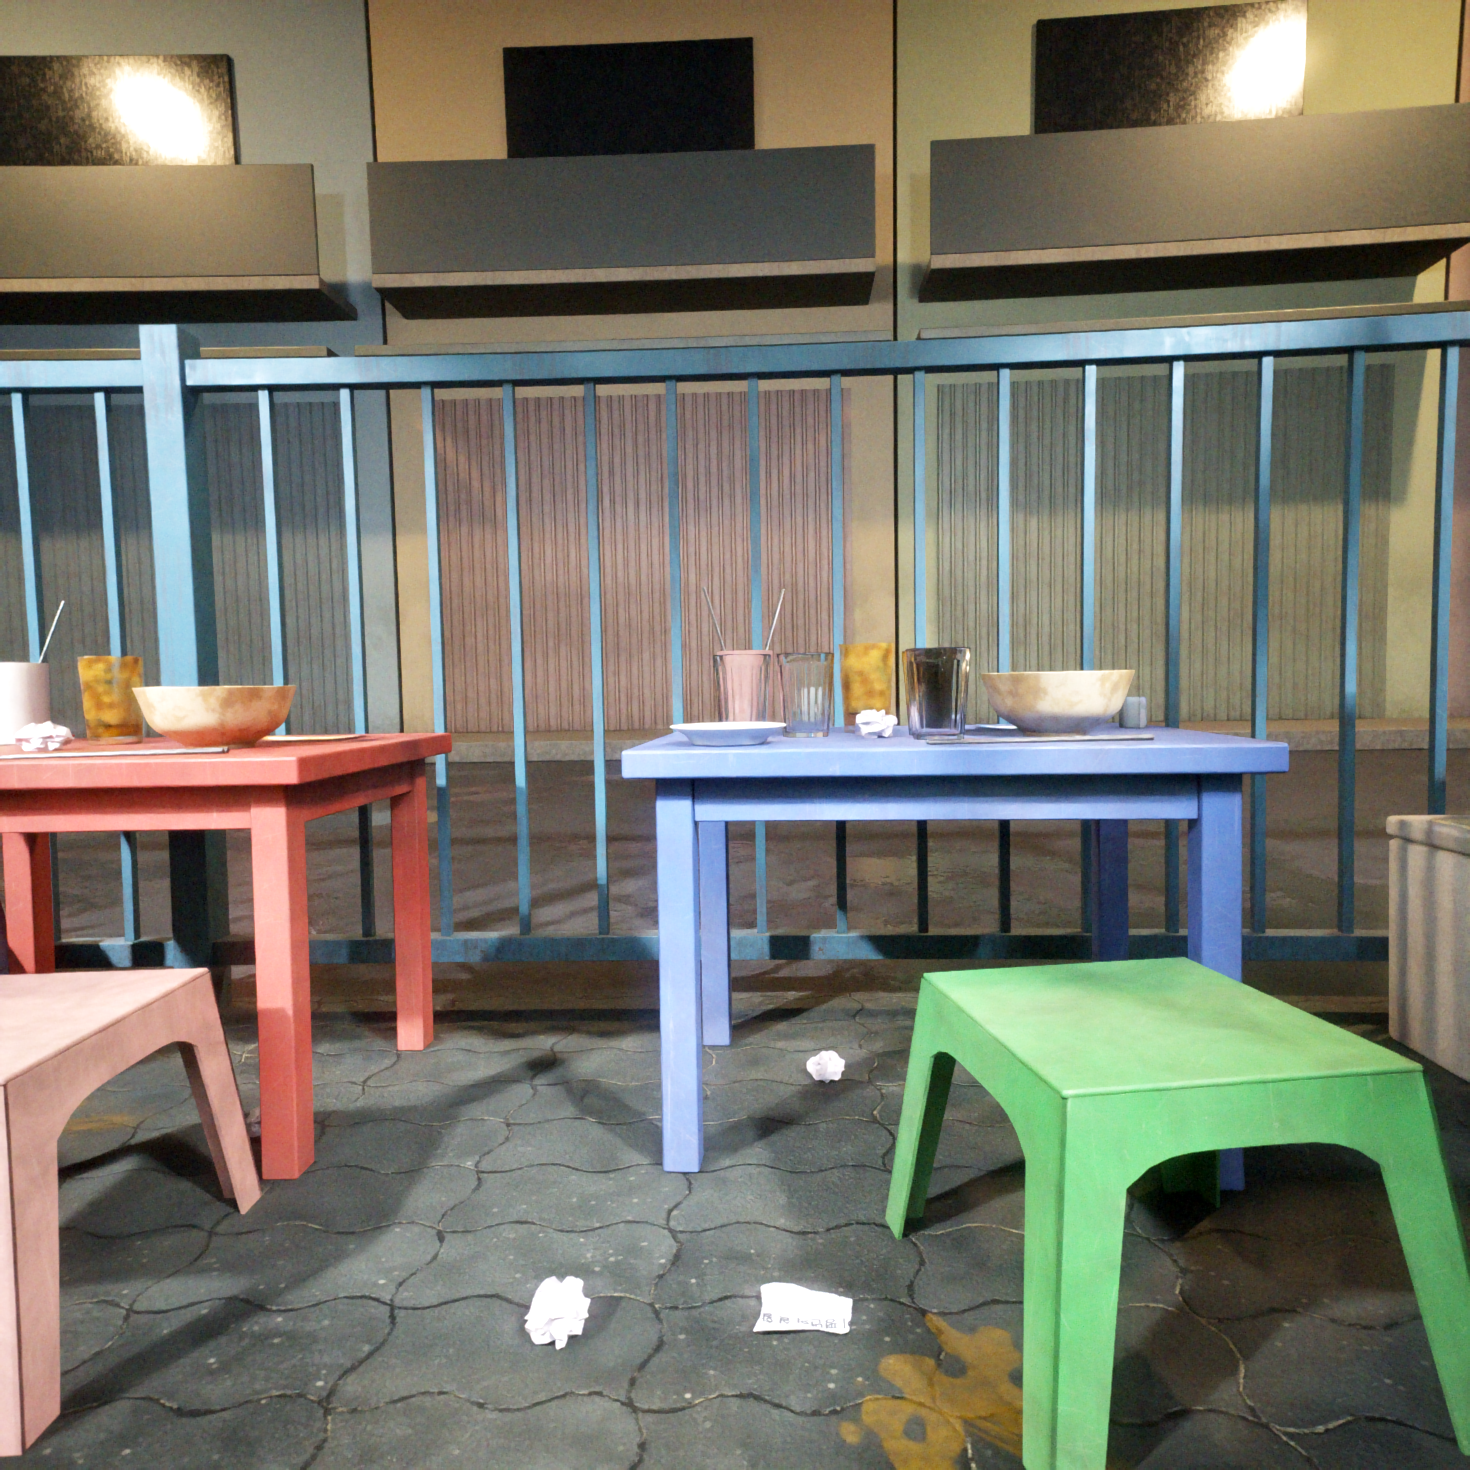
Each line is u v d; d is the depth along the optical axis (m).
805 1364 0.765
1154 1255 0.901
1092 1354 0.648
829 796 1.026
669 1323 0.815
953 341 1.503
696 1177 1.046
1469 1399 0.687
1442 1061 1.315
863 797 1.023
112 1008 0.876
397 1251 0.927
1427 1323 0.688
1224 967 0.997
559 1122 1.182
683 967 1.042
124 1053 0.855
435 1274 0.890
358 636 1.580
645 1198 1.007
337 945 1.596
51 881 1.624
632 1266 0.893
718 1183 1.033
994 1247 0.914
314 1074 1.350
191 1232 0.973
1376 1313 0.825
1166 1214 0.968
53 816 1.061
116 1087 1.330
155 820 1.056
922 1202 0.962
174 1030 0.926
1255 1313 0.823
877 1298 0.842
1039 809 1.010
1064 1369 0.644
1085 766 0.968
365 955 1.595
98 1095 1.307
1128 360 1.507
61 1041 0.798
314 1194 1.034
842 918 1.568
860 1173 1.049
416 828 1.407
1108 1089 0.665
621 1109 1.214
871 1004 1.584
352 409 1.569
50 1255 0.750
